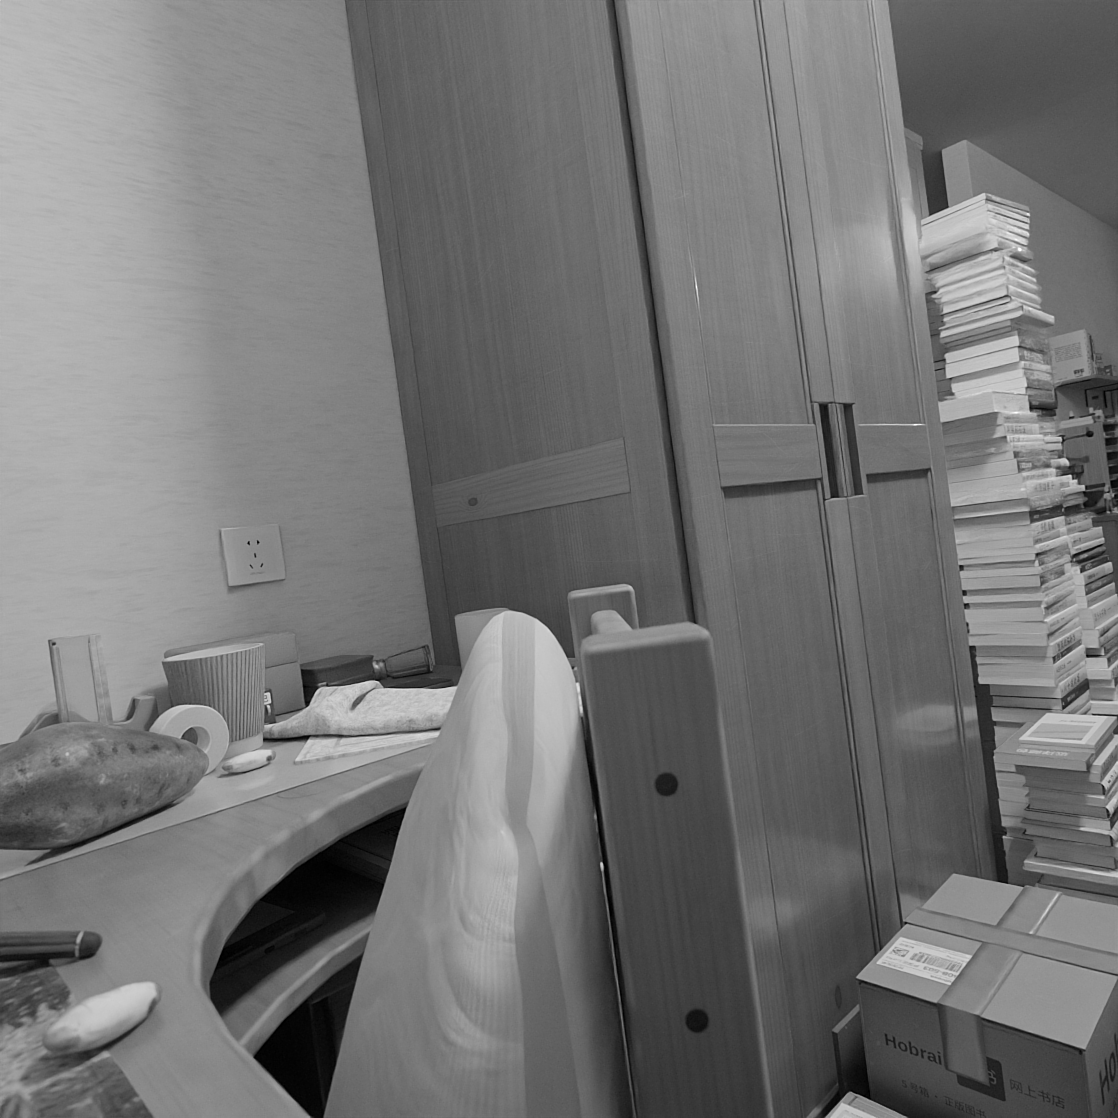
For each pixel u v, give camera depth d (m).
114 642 1.068
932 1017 0.928
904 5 2.821
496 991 0.335
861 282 1.299
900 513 1.327
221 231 1.206
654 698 0.311
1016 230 1.778
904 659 1.296
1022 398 1.627
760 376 1.083
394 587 1.353
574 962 0.342
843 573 1.173
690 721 0.312
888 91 1.405
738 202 1.081
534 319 1.106
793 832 1.052
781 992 0.994
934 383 1.438
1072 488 1.754
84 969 0.400
